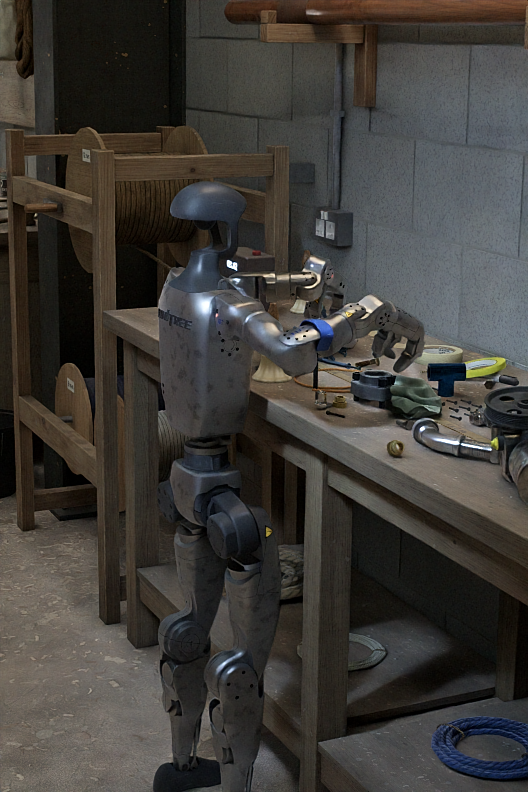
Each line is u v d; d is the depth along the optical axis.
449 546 2.361
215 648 3.329
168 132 4.637
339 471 2.695
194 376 2.724
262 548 2.777
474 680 3.155
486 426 2.653
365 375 2.782
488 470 2.385
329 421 2.675
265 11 3.458
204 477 2.799
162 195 4.124
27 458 4.684
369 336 3.428
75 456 4.115
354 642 3.347
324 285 3.096
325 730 2.874
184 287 2.737
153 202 4.115
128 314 3.662
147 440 3.723
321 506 2.753
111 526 3.934
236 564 2.825
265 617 2.828
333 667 2.848
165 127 4.630
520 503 2.219
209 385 2.721
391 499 2.523
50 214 4.120
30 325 5.280
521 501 2.229
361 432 2.604
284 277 3.031
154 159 3.758
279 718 3.053
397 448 2.506
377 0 3.194
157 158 3.761
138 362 3.651
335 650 2.841
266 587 2.806
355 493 2.644
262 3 3.726
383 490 2.547
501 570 2.227
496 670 3.112
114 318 3.629
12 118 6.599
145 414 3.704
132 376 3.667
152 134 4.625
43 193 4.164
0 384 5.282
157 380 3.538
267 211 3.968
